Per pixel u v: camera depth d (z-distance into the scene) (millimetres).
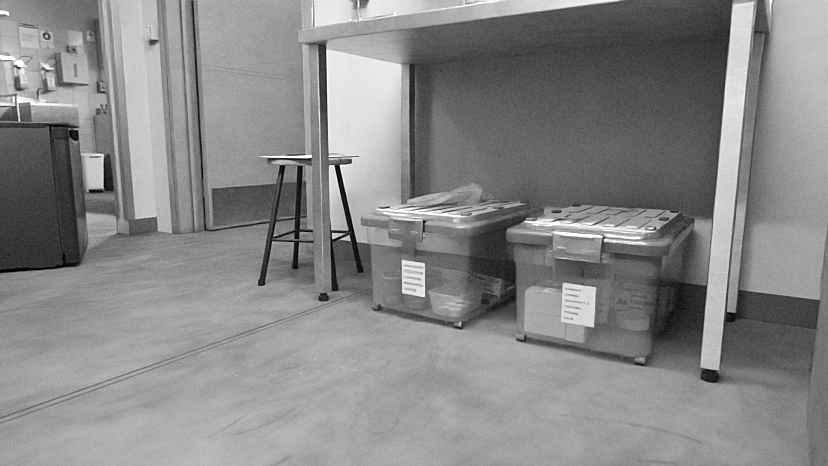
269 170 3585
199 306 1767
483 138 2054
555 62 1872
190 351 1385
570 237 1302
